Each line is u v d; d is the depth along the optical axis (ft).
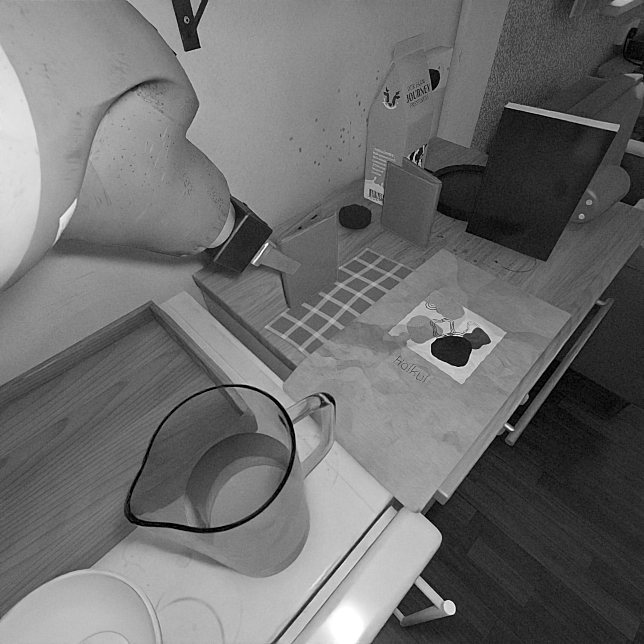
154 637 1.037
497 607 3.336
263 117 1.952
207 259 2.190
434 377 1.597
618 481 3.992
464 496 3.935
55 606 1.078
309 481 1.411
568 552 3.590
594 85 4.239
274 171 2.193
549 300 1.882
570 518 3.777
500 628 3.243
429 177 1.910
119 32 0.590
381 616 1.163
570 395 4.657
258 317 1.858
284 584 1.207
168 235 1.028
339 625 1.148
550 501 3.883
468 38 2.707
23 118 0.369
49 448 1.489
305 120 2.155
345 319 1.830
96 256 1.723
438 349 1.692
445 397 1.540
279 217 2.424
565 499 3.892
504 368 1.623
